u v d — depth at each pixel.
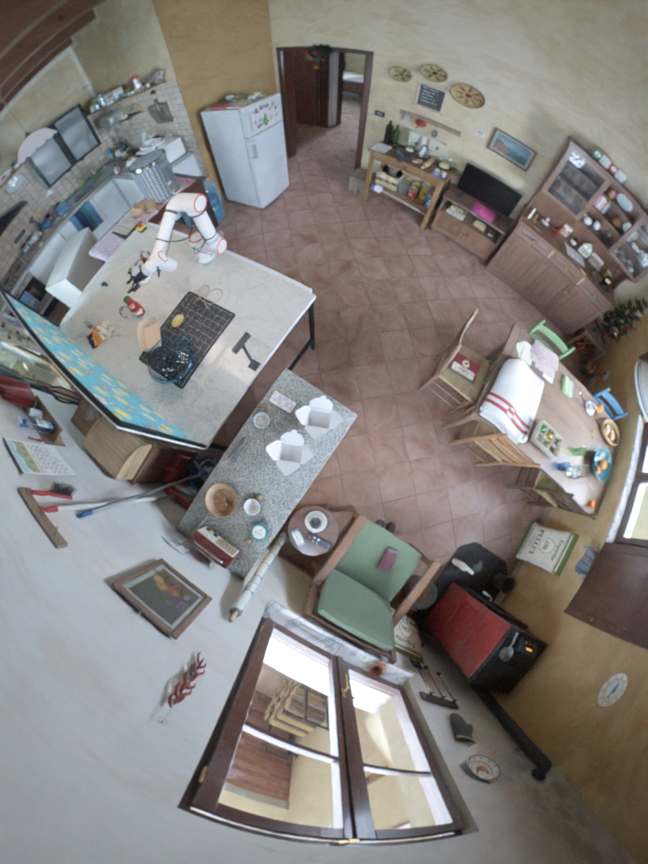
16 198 1.162
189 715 0.512
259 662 0.967
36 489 0.868
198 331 1.754
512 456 1.739
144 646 0.664
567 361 2.609
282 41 0.783
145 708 0.444
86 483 1.251
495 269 2.605
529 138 1.112
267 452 1.614
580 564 1.537
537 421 1.748
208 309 1.775
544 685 1.108
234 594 1.338
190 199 1.193
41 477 0.959
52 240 2.022
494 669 1.282
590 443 1.727
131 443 1.563
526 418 1.740
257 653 1.019
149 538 1.279
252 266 1.819
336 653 1.376
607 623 0.913
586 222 1.398
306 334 2.632
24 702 0.153
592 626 1.025
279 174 2.572
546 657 1.302
